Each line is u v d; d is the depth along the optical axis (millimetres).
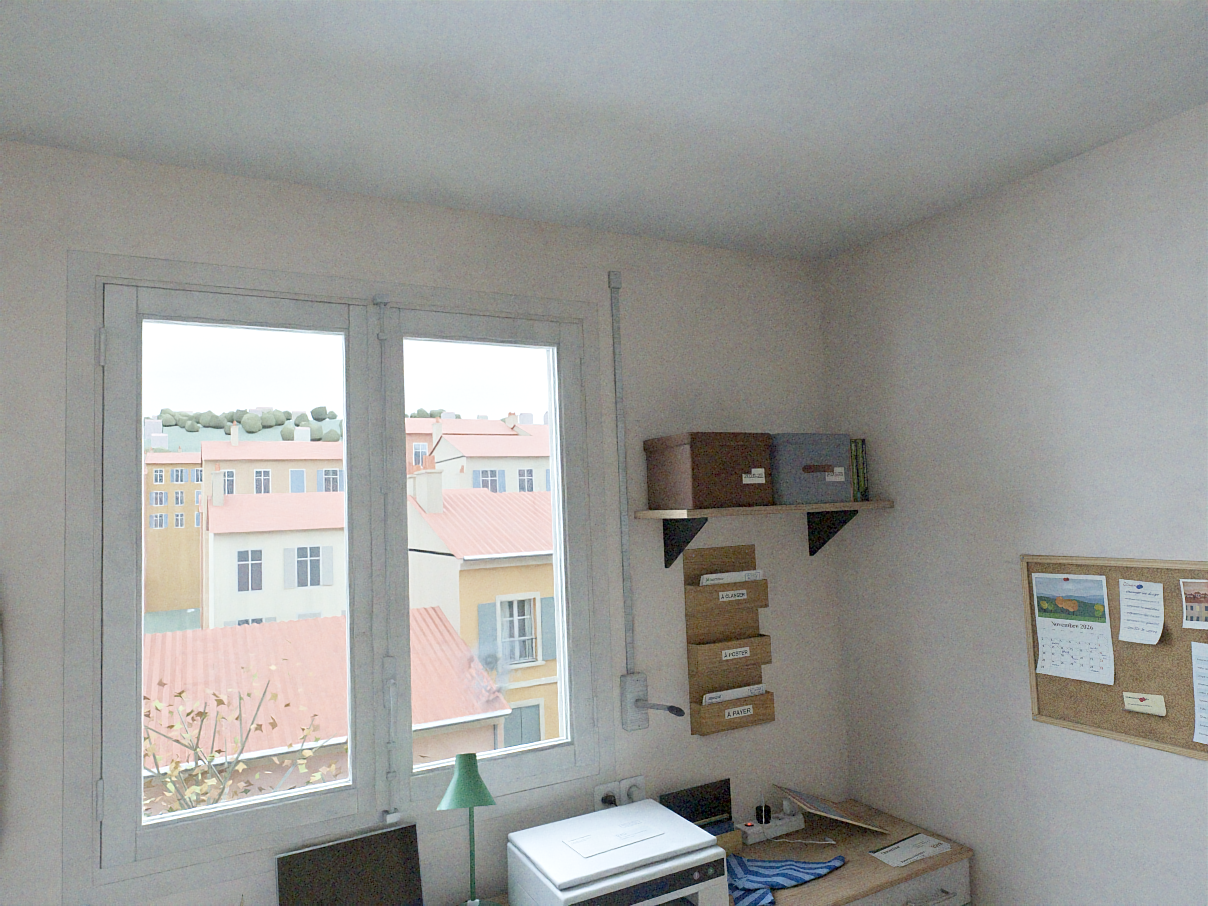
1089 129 1738
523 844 1822
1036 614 1956
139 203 1699
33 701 1542
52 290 1611
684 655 2268
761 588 2347
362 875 1747
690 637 2273
